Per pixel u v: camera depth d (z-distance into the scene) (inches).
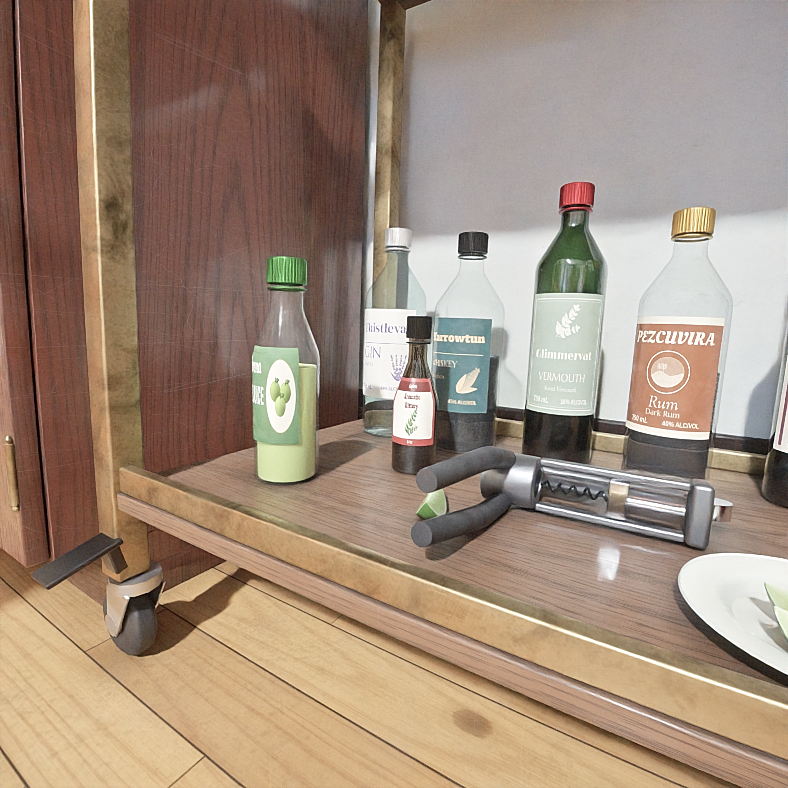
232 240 21.21
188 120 18.64
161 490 13.05
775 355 19.98
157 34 17.10
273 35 21.86
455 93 26.52
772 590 8.32
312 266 26.11
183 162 18.68
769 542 12.39
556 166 24.03
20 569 21.17
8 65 13.49
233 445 22.56
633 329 22.94
